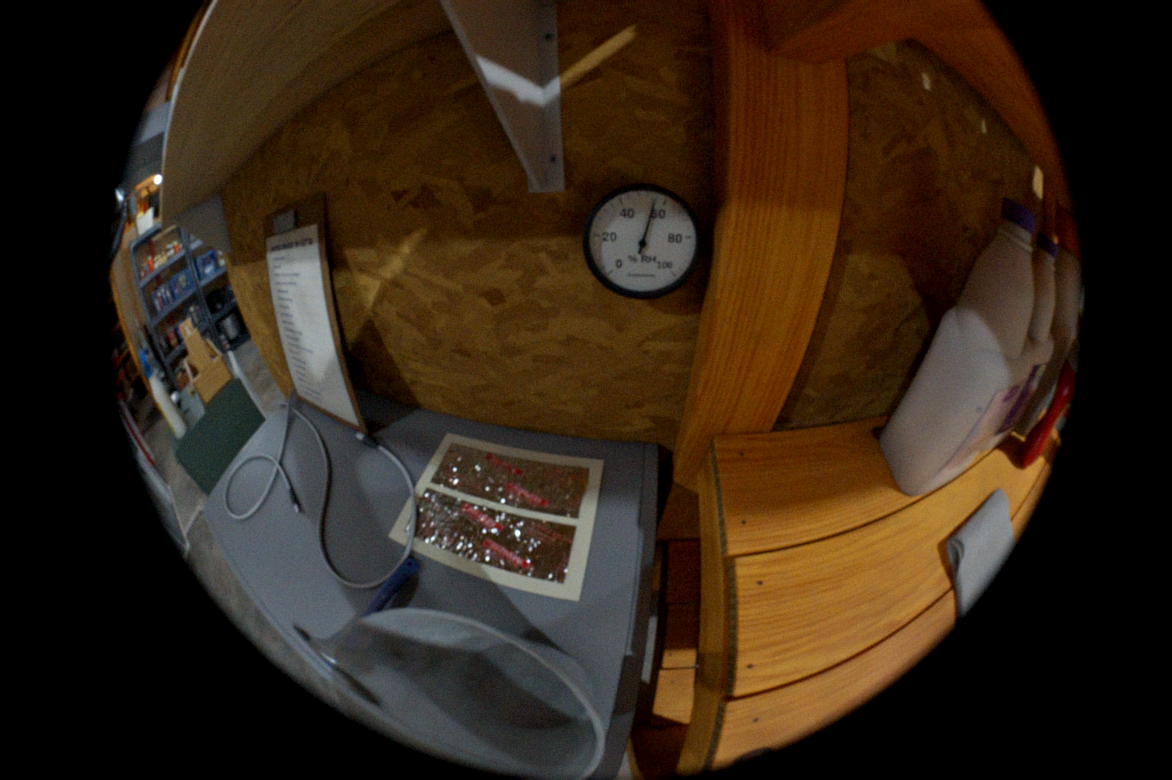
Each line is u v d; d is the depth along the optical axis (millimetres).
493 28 103
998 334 67
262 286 353
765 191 158
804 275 176
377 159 221
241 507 124
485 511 242
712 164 192
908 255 183
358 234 261
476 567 187
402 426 338
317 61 115
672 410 300
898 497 130
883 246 187
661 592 331
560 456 312
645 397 296
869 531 119
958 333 110
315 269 263
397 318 303
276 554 105
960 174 126
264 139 199
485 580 177
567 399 313
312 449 267
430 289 276
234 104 79
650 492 266
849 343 234
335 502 210
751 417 239
